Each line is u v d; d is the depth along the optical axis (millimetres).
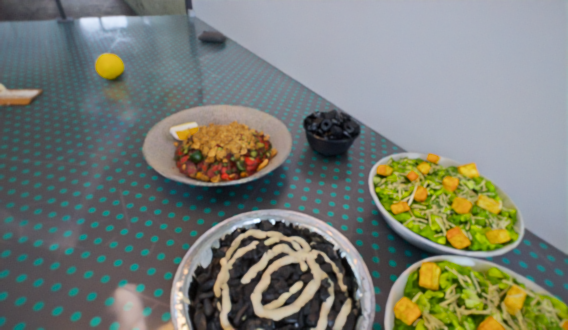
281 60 974
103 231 431
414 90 599
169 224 450
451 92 537
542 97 428
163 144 556
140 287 368
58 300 349
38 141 590
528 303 310
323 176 568
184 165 522
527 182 476
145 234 432
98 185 504
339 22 714
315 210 496
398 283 322
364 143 671
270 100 809
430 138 600
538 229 482
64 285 363
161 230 440
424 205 414
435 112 574
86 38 1118
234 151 529
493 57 465
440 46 529
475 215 412
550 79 415
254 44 1093
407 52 587
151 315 343
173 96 788
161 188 510
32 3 4683
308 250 391
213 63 1002
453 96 536
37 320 330
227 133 561
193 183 450
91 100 739
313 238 417
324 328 306
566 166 428
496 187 471
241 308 308
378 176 477
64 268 381
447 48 520
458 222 397
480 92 496
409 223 390
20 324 325
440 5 509
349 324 311
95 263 390
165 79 871
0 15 4013
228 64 1004
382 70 650
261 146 570
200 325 298
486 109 495
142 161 564
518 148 472
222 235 394
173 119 602
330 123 580
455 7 490
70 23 1260
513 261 441
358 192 539
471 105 514
